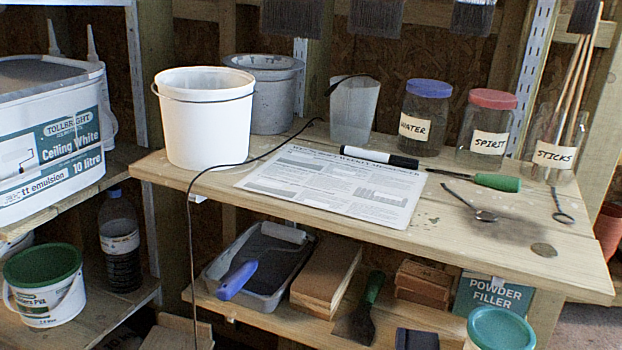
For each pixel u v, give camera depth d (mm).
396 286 936
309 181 686
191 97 637
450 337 853
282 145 811
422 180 714
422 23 935
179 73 739
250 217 1396
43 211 853
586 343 1617
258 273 965
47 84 794
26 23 1451
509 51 894
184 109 647
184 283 1478
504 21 877
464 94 1028
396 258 1255
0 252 1144
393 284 985
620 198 2080
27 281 1060
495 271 533
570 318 1733
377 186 686
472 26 596
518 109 805
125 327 1419
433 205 648
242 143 713
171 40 1163
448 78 1029
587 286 500
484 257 538
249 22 1152
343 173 719
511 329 778
